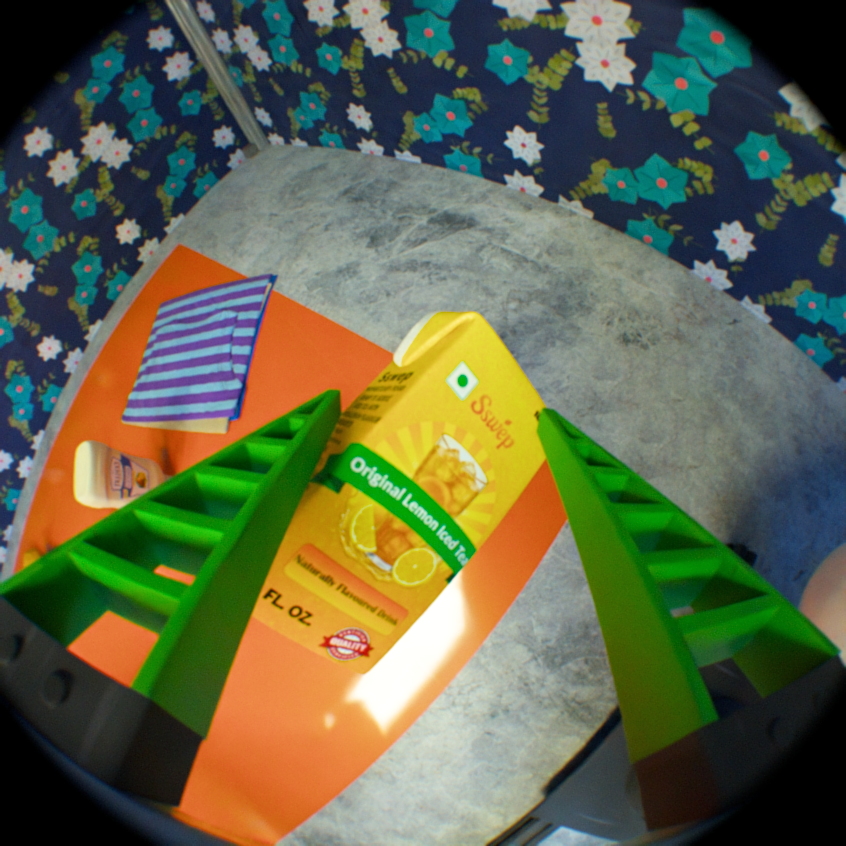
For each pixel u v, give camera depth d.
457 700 0.285
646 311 0.368
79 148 0.319
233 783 0.270
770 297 0.299
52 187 0.319
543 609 0.301
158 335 0.480
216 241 0.545
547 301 0.393
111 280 0.541
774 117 0.134
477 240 0.436
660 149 0.262
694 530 0.056
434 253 0.440
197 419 0.420
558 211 0.432
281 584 0.081
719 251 0.314
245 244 0.521
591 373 0.359
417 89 0.364
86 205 0.403
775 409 0.302
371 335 0.417
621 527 0.057
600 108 0.263
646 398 0.340
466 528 0.104
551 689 0.273
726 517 0.286
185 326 0.475
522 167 0.412
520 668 0.286
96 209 0.426
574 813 0.189
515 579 0.313
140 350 0.501
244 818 0.248
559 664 0.280
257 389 0.424
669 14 0.119
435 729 0.278
